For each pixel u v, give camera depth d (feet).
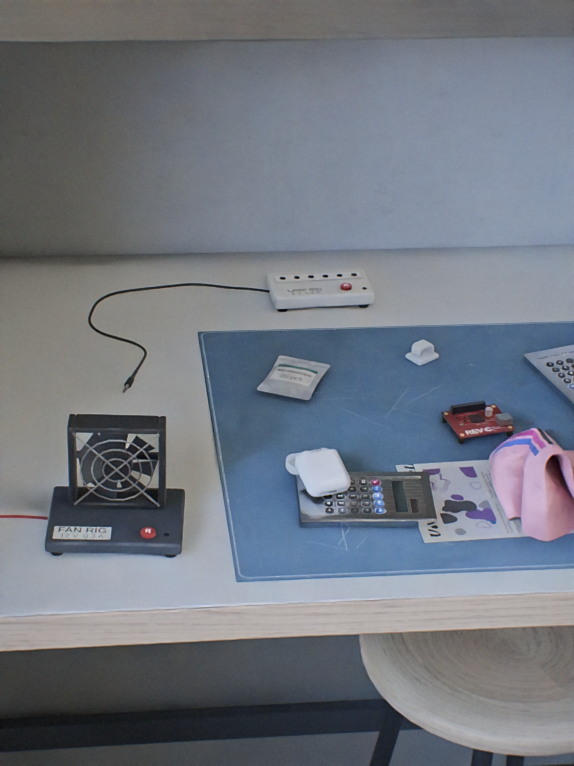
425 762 8.695
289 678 8.346
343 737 8.560
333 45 6.833
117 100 6.847
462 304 6.911
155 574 5.464
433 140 7.073
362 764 8.657
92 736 8.171
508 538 5.662
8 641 5.318
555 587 5.479
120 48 6.747
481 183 7.189
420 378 6.437
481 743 6.240
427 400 6.317
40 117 6.847
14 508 5.721
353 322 6.770
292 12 5.886
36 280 6.955
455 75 6.948
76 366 6.443
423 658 6.527
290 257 7.182
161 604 5.347
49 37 5.839
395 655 6.531
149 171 7.005
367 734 8.567
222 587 5.423
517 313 6.867
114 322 6.710
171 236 7.154
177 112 6.897
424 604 5.421
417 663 6.502
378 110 6.984
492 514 5.761
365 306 6.858
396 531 5.672
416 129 7.041
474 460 6.017
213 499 5.796
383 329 6.717
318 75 6.886
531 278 7.102
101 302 6.831
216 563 5.519
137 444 5.547
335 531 5.661
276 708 8.255
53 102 6.823
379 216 7.211
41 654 8.117
